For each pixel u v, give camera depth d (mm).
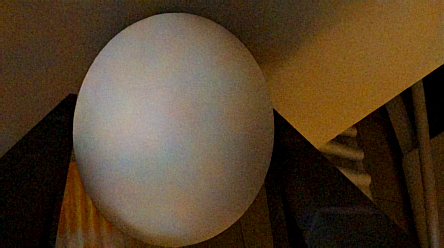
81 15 126
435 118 1568
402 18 148
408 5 144
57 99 151
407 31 153
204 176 109
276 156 135
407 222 1226
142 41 109
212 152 108
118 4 125
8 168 107
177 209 113
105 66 111
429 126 1517
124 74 107
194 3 130
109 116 108
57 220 127
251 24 140
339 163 1154
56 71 141
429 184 1017
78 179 177
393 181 1263
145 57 106
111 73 109
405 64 167
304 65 159
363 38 153
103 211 123
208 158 108
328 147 952
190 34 109
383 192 1216
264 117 117
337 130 195
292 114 181
